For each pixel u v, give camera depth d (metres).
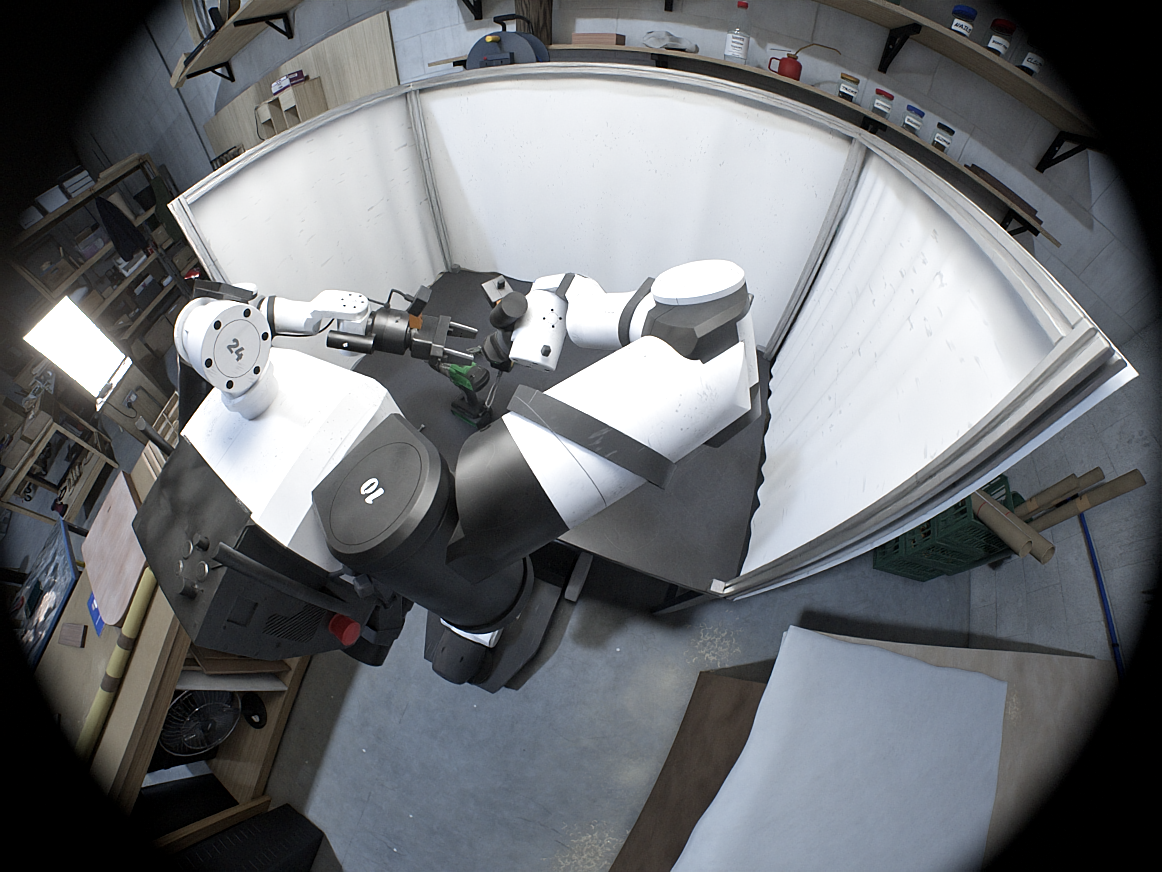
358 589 0.177
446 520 0.197
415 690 1.164
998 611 0.921
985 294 0.186
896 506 0.261
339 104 1.144
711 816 0.371
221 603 0.159
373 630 0.444
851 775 0.350
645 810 0.865
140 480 0.654
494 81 0.667
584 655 1.287
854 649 0.507
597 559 1.505
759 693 0.733
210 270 0.450
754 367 0.289
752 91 0.486
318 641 0.277
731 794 0.388
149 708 0.309
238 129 1.239
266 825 0.493
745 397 0.244
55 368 1.199
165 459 0.679
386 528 0.172
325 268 0.806
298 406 0.252
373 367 1.062
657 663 1.263
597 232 1.009
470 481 0.205
